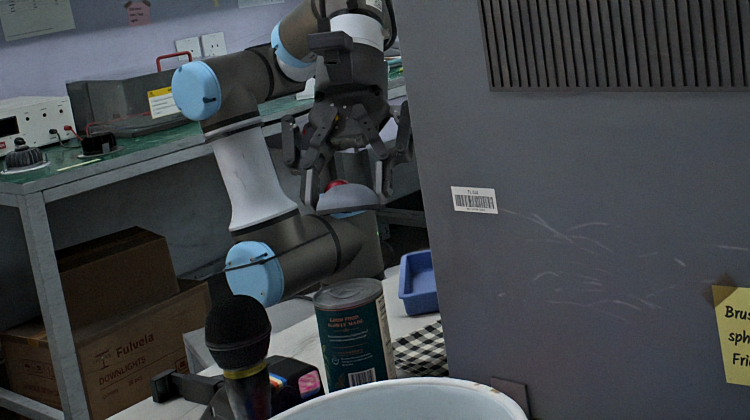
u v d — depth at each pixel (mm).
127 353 2656
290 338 1120
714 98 695
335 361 930
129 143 2555
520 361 859
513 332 857
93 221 3127
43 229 2244
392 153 976
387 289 1238
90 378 2561
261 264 1212
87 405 2552
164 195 3324
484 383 891
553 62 771
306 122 1009
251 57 1294
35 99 2724
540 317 834
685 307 744
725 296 719
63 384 2281
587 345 809
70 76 3019
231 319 762
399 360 1016
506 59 798
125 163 2403
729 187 701
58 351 2268
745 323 713
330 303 933
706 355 741
